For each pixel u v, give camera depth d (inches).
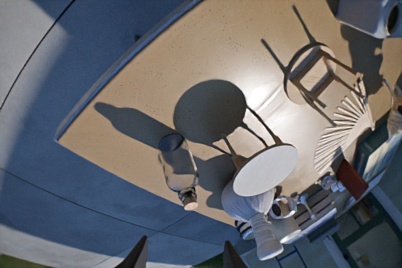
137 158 11.14
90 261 85.41
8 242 58.24
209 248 113.78
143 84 8.56
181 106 9.89
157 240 85.78
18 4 21.56
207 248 112.69
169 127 10.47
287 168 10.98
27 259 70.77
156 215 70.92
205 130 11.35
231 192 13.47
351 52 10.82
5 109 30.92
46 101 33.75
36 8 23.32
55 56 29.49
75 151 9.52
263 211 13.22
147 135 10.36
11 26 23.07
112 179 52.75
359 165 22.10
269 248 11.16
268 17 8.13
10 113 31.87
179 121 10.42
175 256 107.49
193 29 7.67
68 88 34.00
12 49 25.36
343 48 10.43
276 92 11.13
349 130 16.38
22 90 30.42
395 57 12.55
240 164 10.02
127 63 7.79
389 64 12.86
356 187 19.18
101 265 91.97
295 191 21.32
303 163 17.62
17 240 58.88
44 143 39.08
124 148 10.42
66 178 47.44
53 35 27.20
